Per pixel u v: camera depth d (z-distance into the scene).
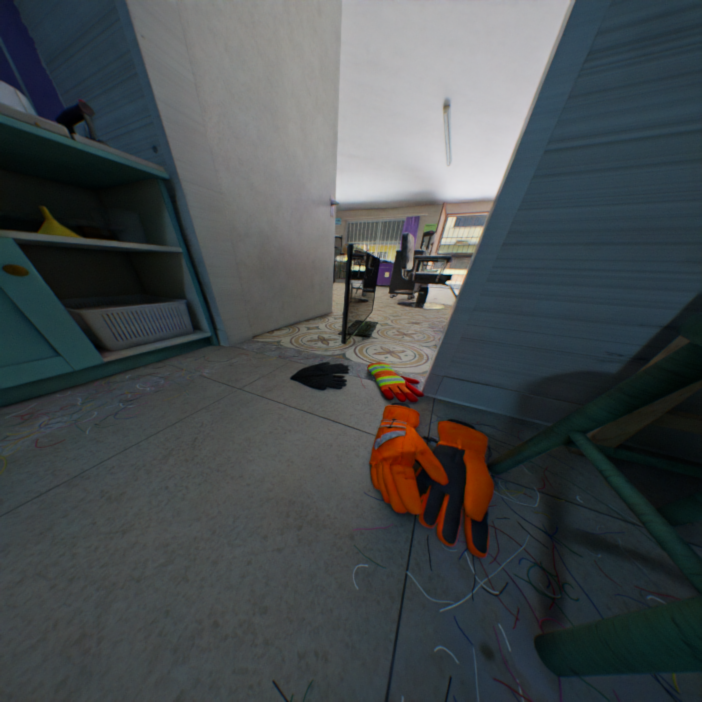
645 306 0.401
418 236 5.183
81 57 0.613
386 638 0.234
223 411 0.585
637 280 0.389
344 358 0.970
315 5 0.915
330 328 1.454
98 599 0.252
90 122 0.579
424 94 1.841
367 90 1.825
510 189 0.395
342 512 0.354
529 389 0.567
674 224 0.342
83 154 0.541
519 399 0.586
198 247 0.802
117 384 0.691
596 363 0.478
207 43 0.652
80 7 0.545
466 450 0.447
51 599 0.251
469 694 0.205
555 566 0.299
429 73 1.646
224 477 0.404
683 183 0.320
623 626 0.177
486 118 2.091
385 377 0.759
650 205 0.342
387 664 0.219
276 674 0.211
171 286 0.940
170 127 0.626
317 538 0.318
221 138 0.762
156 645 0.224
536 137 0.353
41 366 0.574
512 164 0.378
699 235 0.337
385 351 1.077
